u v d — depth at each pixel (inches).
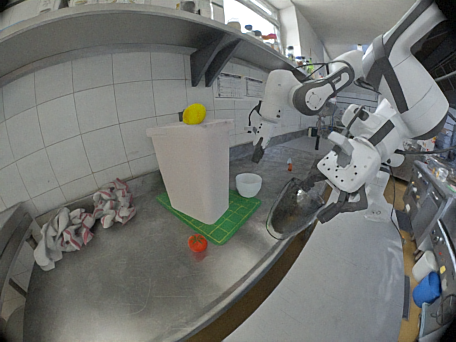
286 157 43.99
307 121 85.23
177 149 15.93
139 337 6.07
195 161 15.16
